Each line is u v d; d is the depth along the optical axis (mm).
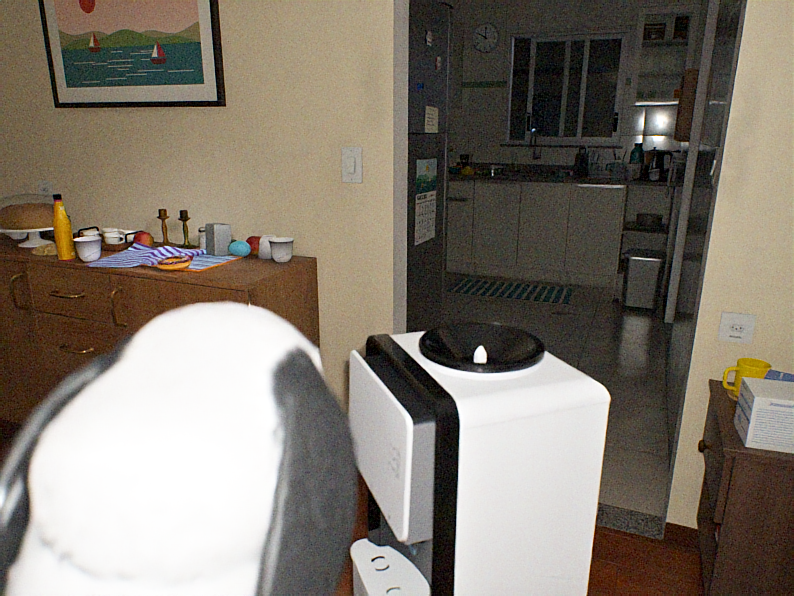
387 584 1018
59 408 356
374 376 877
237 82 2058
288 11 1915
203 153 2193
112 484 286
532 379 835
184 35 2071
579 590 924
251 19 1973
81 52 2269
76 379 356
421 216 2403
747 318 1623
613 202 4614
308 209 2082
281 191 2105
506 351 947
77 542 292
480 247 5129
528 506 835
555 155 5233
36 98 2446
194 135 2187
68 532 292
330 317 2166
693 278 2278
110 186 2415
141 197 2366
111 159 2375
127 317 1976
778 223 1543
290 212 2114
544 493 840
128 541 290
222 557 311
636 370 3218
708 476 1544
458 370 835
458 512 792
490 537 825
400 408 778
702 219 2203
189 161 2227
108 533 290
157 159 2284
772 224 1549
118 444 288
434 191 2514
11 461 319
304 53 1932
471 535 811
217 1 1998
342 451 385
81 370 361
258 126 2071
